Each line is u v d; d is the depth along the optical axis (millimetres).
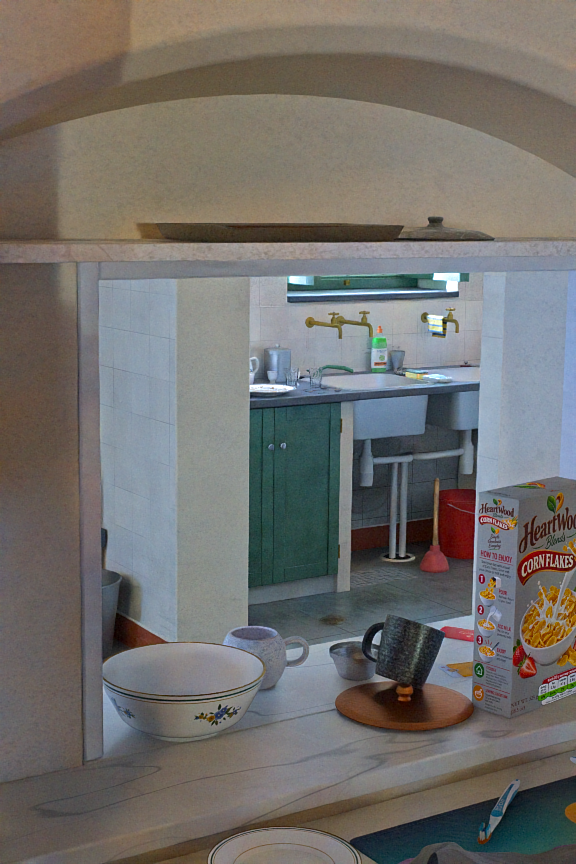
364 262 1938
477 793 1856
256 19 1564
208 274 1808
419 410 6247
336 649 2182
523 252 1841
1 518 1701
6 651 1730
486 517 1980
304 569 5971
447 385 6220
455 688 2111
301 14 1594
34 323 1687
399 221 1957
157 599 5107
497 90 1850
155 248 1551
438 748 1877
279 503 5852
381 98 1885
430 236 1803
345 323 6549
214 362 4922
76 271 1710
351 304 6619
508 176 2052
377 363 6654
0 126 1449
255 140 1815
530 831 1742
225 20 1543
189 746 1874
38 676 1759
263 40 1589
